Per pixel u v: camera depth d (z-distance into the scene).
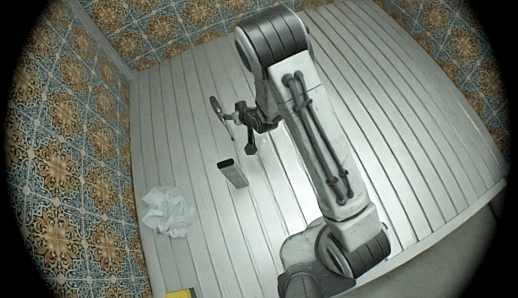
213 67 0.902
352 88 0.762
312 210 0.613
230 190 0.686
